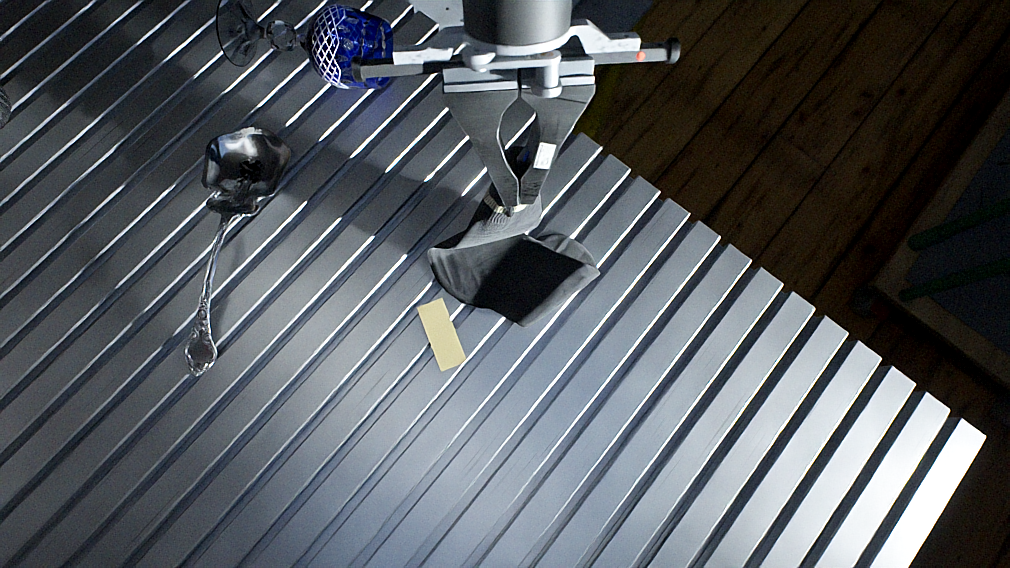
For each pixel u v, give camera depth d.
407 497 0.424
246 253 0.454
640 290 0.461
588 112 1.127
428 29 0.507
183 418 0.422
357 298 0.447
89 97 0.483
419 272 0.453
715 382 0.449
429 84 0.501
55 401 0.426
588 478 0.430
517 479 0.417
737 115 1.302
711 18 1.363
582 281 0.439
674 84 1.317
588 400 0.432
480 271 0.452
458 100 0.286
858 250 1.230
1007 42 1.365
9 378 0.426
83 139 0.480
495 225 0.367
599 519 0.412
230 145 0.469
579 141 0.484
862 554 0.421
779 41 1.351
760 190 1.258
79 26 0.499
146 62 0.492
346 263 0.454
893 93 1.325
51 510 0.405
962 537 1.094
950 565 1.082
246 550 0.402
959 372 1.171
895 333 1.188
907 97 1.323
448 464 0.419
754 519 0.414
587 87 0.287
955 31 1.369
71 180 0.465
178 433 0.420
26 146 0.478
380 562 0.402
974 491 1.115
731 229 1.235
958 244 1.050
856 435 0.430
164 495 0.409
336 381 0.431
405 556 0.403
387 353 0.437
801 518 0.415
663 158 1.272
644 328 0.446
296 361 0.434
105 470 0.424
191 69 0.492
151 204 0.462
